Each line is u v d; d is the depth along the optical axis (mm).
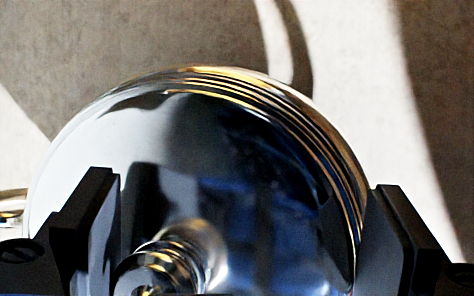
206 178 162
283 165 160
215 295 88
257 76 177
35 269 105
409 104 230
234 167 161
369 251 149
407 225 129
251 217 162
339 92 233
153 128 163
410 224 129
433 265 119
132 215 166
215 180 162
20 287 99
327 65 233
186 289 144
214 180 162
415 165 233
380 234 140
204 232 164
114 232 149
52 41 248
